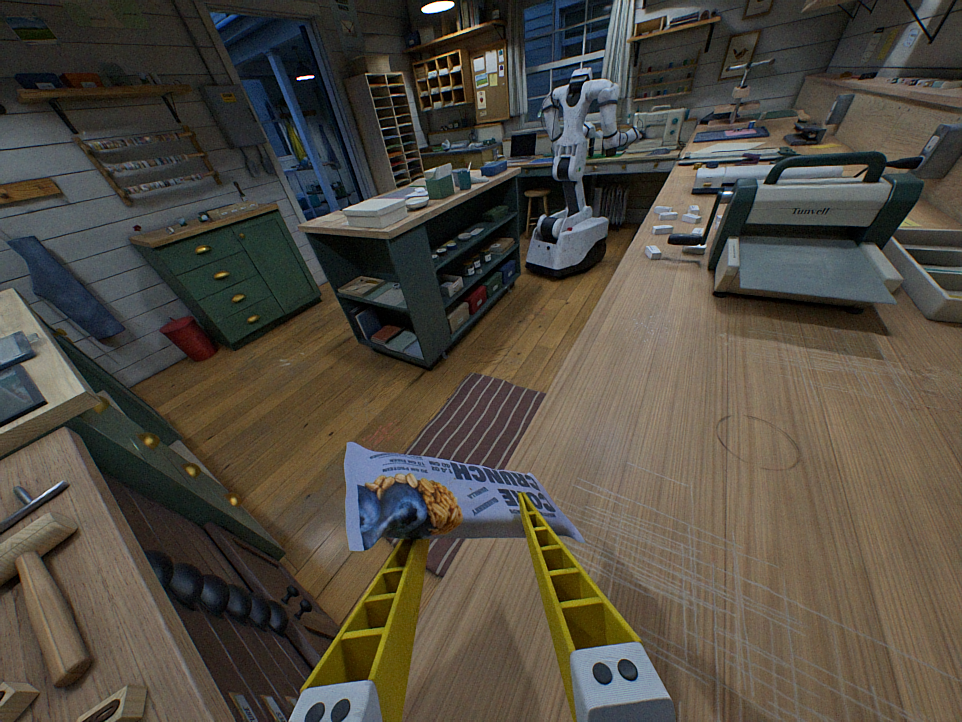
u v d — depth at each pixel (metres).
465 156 3.390
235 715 0.331
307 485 1.381
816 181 0.511
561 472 0.334
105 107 1.826
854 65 1.698
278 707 0.397
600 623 0.093
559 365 1.768
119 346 2.108
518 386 1.666
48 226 1.755
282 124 6.261
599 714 0.067
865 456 0.304
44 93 1.554
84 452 0.541
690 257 0.681
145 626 0.309
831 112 1.378
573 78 2.035
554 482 0.326
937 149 0.689
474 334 2.132
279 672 0.477
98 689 0.276
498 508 0.167
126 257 2.034
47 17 1.597
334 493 1.332
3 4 1.494
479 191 1.740
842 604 0.225
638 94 2.737
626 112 2.852
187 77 2.064
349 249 1.833
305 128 4.898
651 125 2.757
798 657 0.209
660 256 0.705
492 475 0.194
